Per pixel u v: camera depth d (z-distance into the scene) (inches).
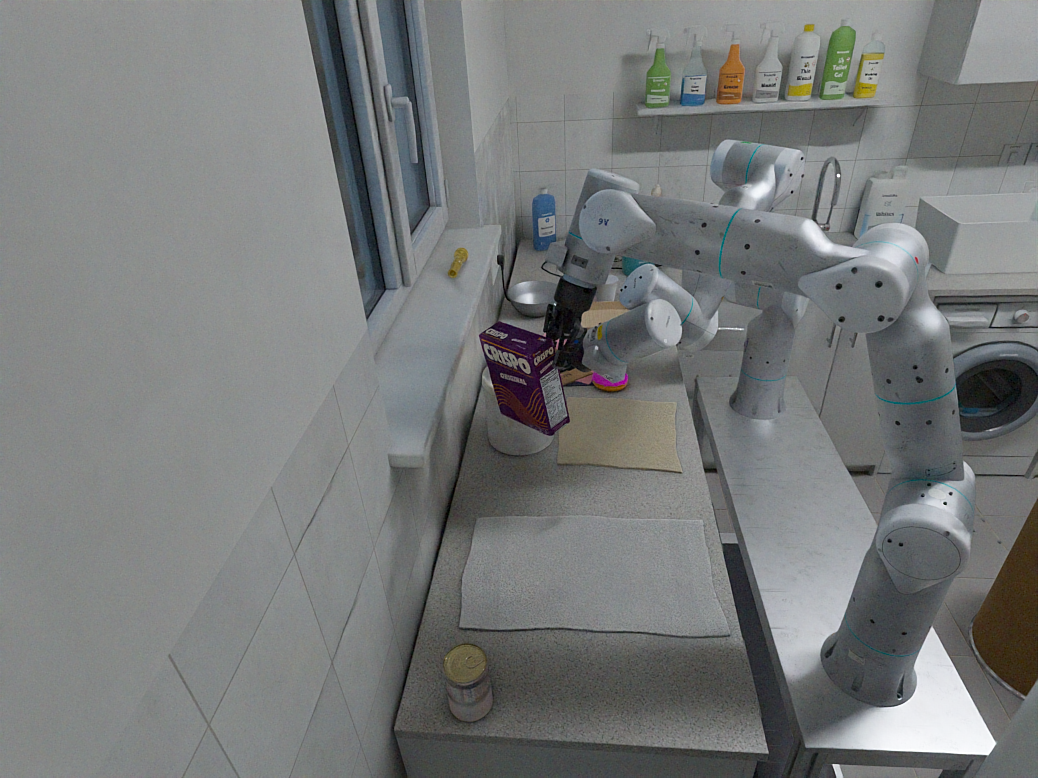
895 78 98.96
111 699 17.75
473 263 69.23
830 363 99.78
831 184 108.33
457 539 56.27
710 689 43.40
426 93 67.33
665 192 111.62
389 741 43.07
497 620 48.73
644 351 50.15
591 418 69.69
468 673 40.75
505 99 101.73
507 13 99.06
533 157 110.47
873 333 36.92
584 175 111.33
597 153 109.13
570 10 98.06
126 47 18.19
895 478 41.21
